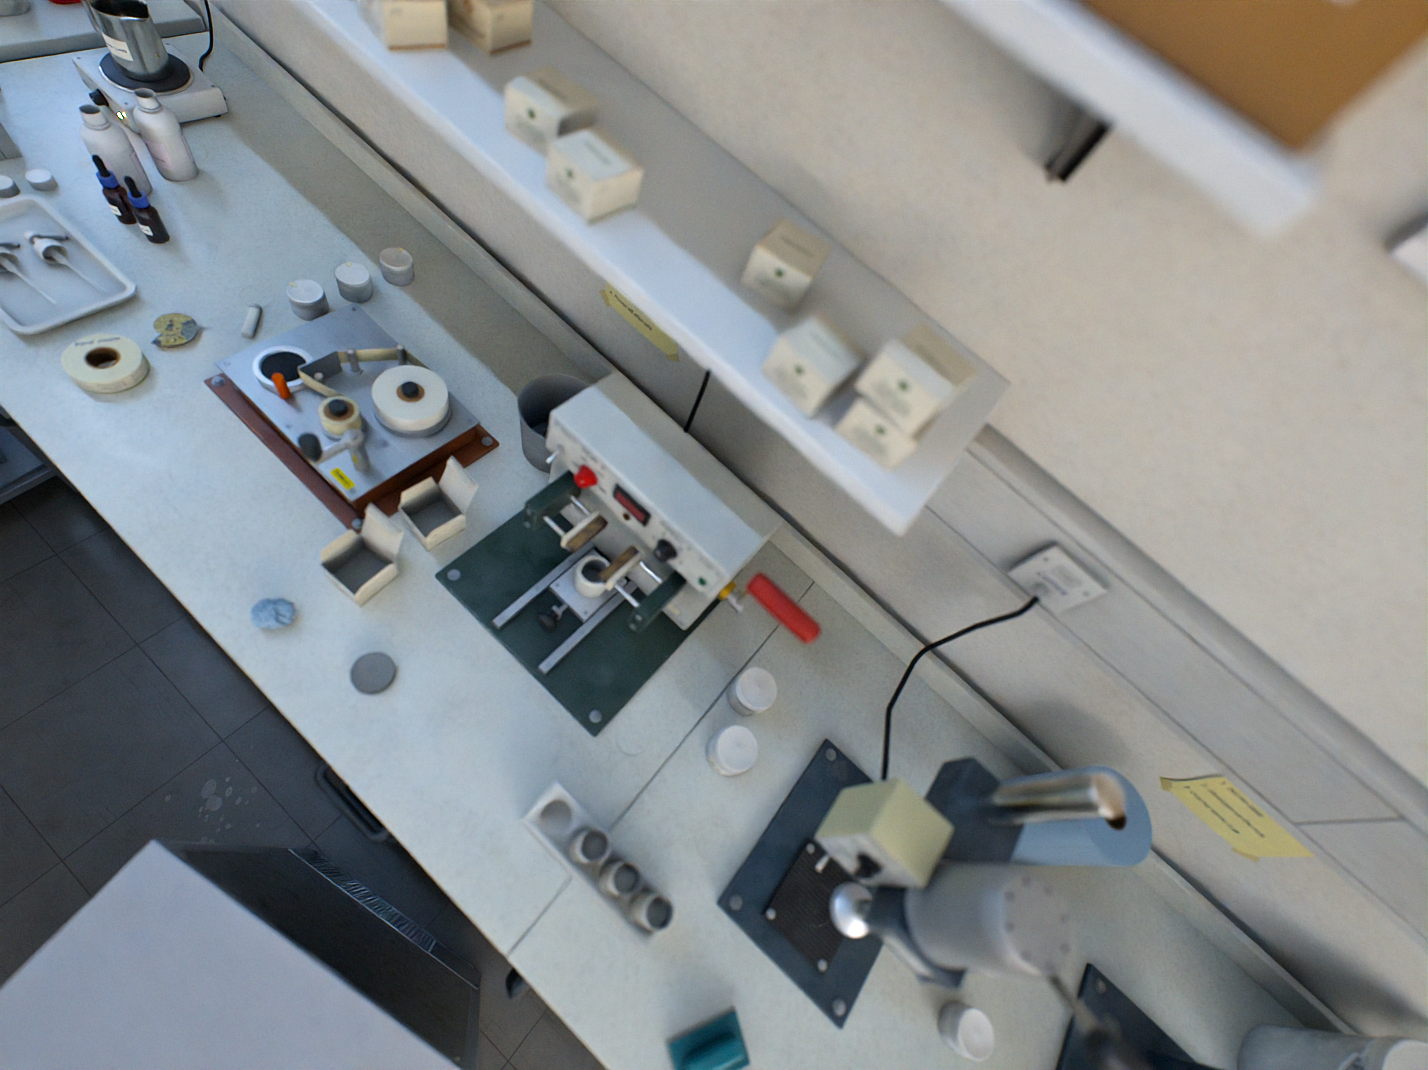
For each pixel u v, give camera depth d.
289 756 1.527
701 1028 0.765
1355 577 0.625
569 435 0.816
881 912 0.640
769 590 0.691
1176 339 0.602
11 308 0.943
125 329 0.983
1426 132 0.438
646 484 0.805
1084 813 0.583
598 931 0.793
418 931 1.414
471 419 1.017
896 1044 0.831
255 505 0.916
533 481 1.068
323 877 1.226
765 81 0.704
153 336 0.991
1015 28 0.326
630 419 0.847
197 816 1.423
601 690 0.924
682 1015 0.778
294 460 0.954
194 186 1.150
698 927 0.828
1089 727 0.972
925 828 0.634
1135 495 0.715
